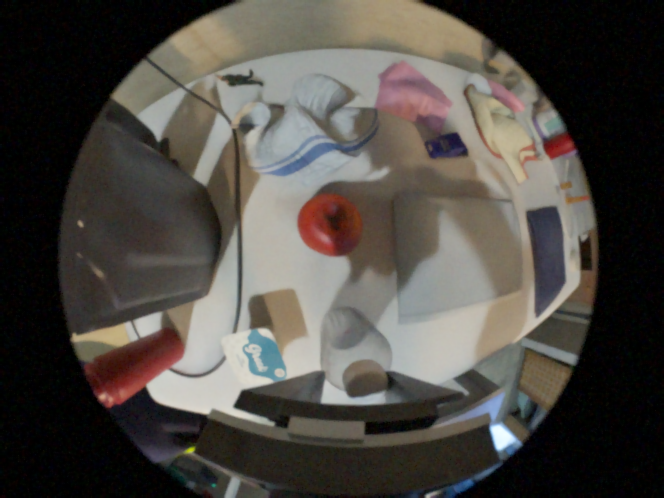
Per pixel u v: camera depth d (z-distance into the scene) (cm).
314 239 20.3
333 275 25.4
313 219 19.9
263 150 23.0
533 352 96.3
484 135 25.8
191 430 29.3
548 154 27.5
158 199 13.4
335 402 25.1
